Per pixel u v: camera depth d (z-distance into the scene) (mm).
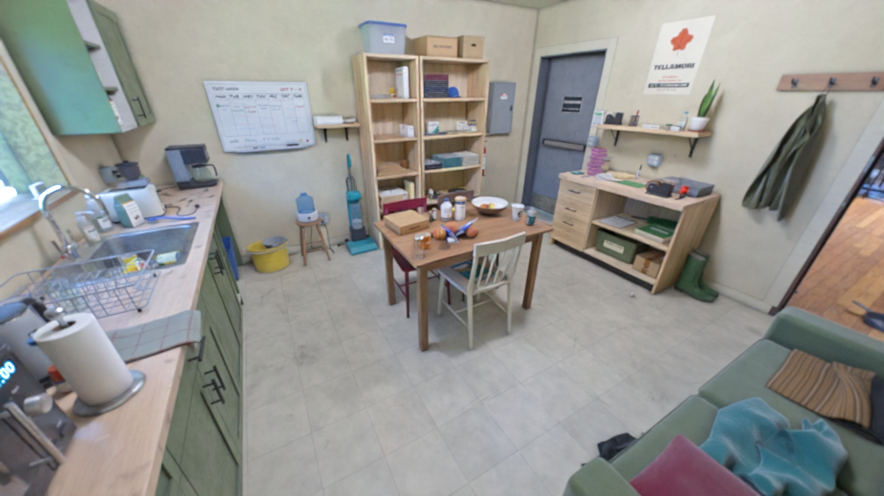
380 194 3428
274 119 2919
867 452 1149
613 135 3258
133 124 2109
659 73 2841
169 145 2562
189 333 1045
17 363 631
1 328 782
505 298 2751
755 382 1426
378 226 2300
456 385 1937
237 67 2652
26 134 1613
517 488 1434
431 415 1758
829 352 1507
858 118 1965
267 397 1863
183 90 2546
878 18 1829
